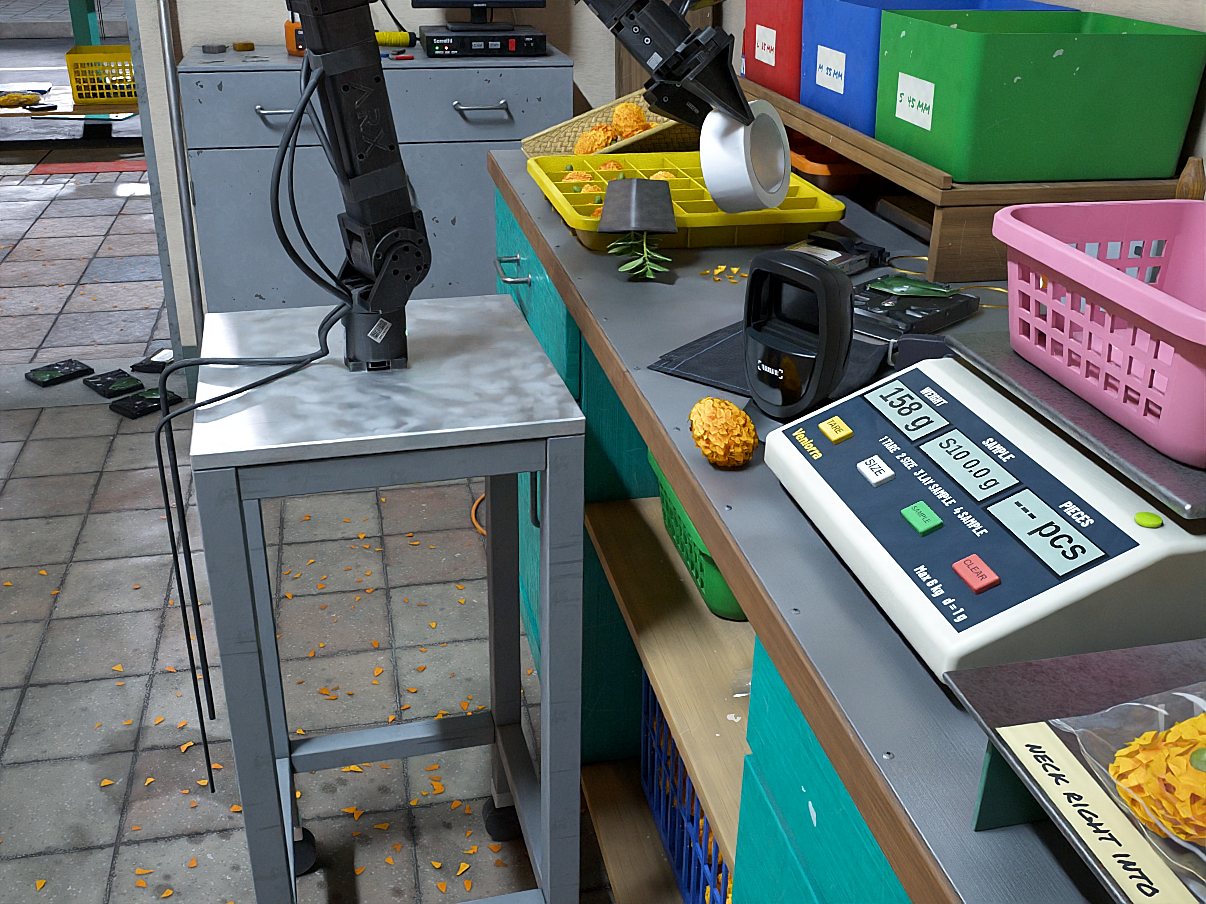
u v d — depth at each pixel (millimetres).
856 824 625
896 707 616
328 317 1095
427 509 2511
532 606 1874
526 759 1490
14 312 3593
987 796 526
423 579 2259
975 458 713
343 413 1032
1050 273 720
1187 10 1302
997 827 537
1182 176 1133
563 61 2545
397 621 2130
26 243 4273
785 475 794
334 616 2140
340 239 2604
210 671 1983
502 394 1077
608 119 1865
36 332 3439
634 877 1447
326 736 1522
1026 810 536
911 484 717
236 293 2606
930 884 518
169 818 1670
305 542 2376
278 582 2240
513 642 1500
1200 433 618
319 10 968
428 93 2513
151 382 3111
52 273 3951
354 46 997
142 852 1610
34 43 9412
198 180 2488
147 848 1617
